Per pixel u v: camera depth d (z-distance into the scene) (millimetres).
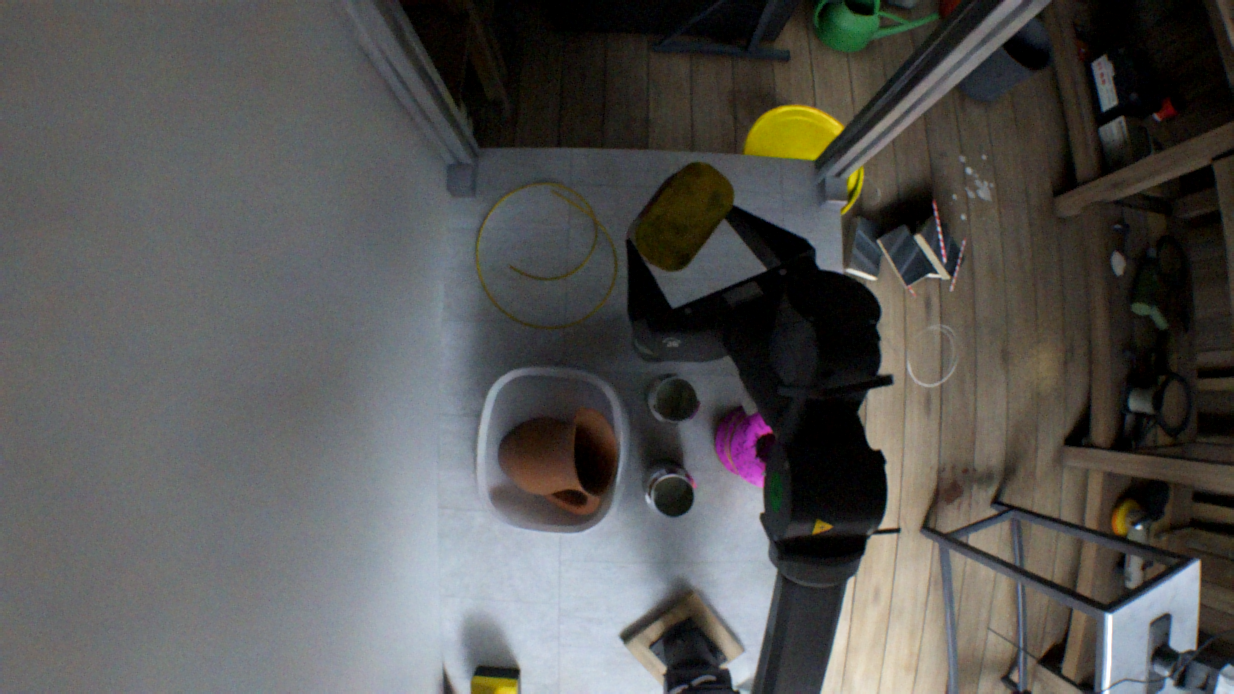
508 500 736
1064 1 1542
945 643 1588
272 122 344
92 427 201
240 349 327
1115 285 1458
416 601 664
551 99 1723
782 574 303
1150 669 777
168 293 256
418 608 670
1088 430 1642
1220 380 1351
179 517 260
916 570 1610
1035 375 1658
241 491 323
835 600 295
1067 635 1581
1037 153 1720
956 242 1692
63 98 169
